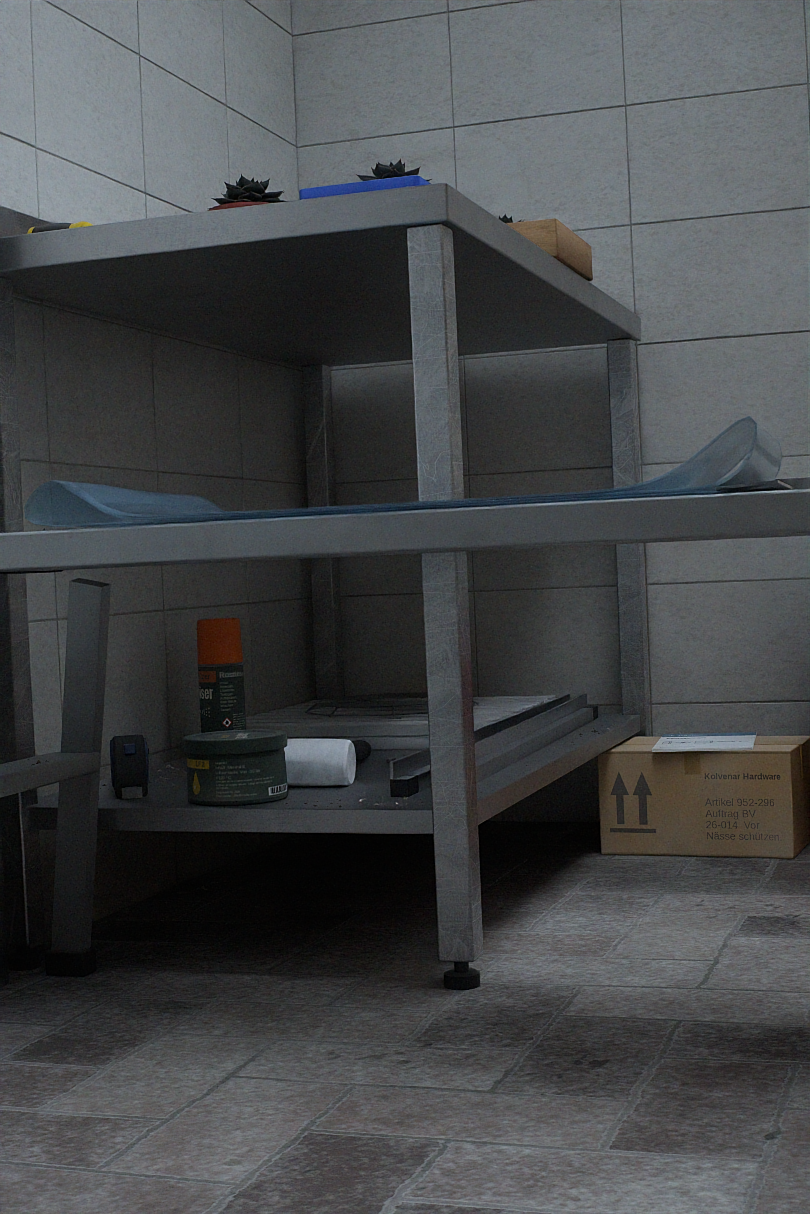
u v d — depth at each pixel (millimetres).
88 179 2255
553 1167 1238
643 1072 1459
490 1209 1162
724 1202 1153
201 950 2016
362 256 1917
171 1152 1306
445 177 2903
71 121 2216
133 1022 1698
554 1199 1175
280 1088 1460
